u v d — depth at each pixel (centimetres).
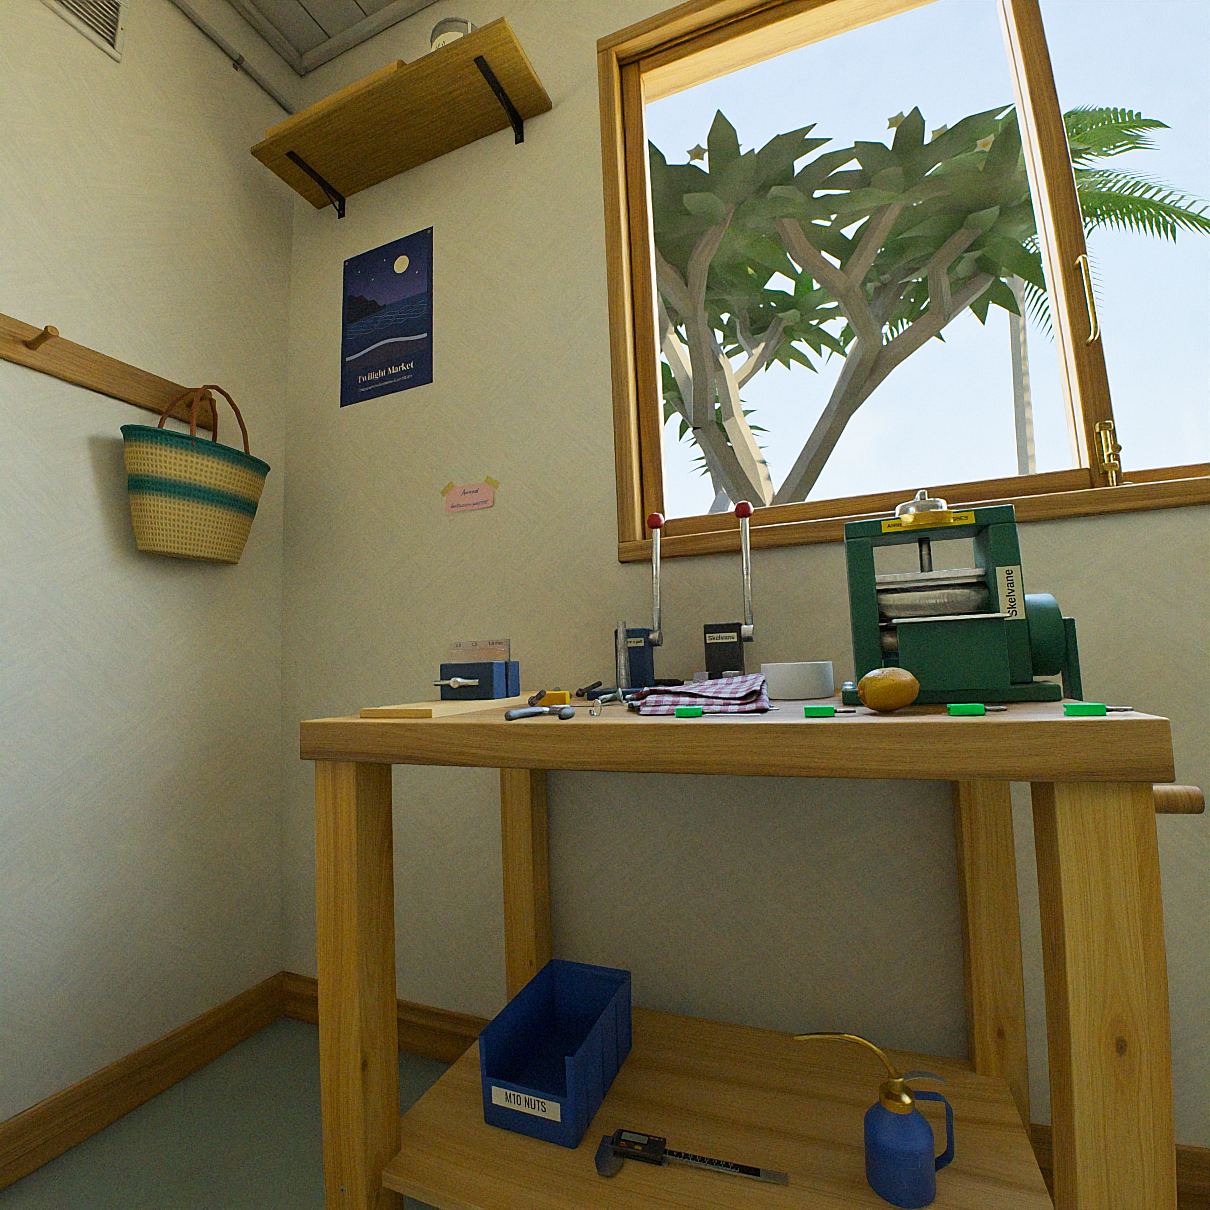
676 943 109.8
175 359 131.8
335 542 149.1
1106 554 89.5
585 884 117.4
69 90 112.3
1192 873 82.3
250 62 153.4
